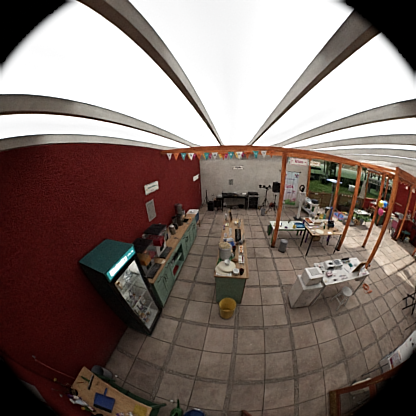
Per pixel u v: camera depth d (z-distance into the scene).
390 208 1.271
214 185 7.917
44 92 0.207
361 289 1.746
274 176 7.045
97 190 1.610
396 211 4.104
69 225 1.165
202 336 1.869
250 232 5.202
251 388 0.854
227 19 0.162
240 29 0.209
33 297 0.492
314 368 0.803
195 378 1.115
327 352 0.954
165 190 3.799
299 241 4.289
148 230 2.626
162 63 0.345
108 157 1.739
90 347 0.943
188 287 3.006
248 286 2.910
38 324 0.398
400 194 3.559
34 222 0.693
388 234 3.036
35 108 0.212
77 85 0.337
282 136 2.114
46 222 0.847
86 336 0.980
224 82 0.661
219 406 0.621
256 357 1.369
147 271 2.271
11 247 0.383
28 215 0.621
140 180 2.649
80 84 0.344
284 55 0.308
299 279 2.082
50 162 0.831
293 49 0.247
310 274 1.879
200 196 8.081
